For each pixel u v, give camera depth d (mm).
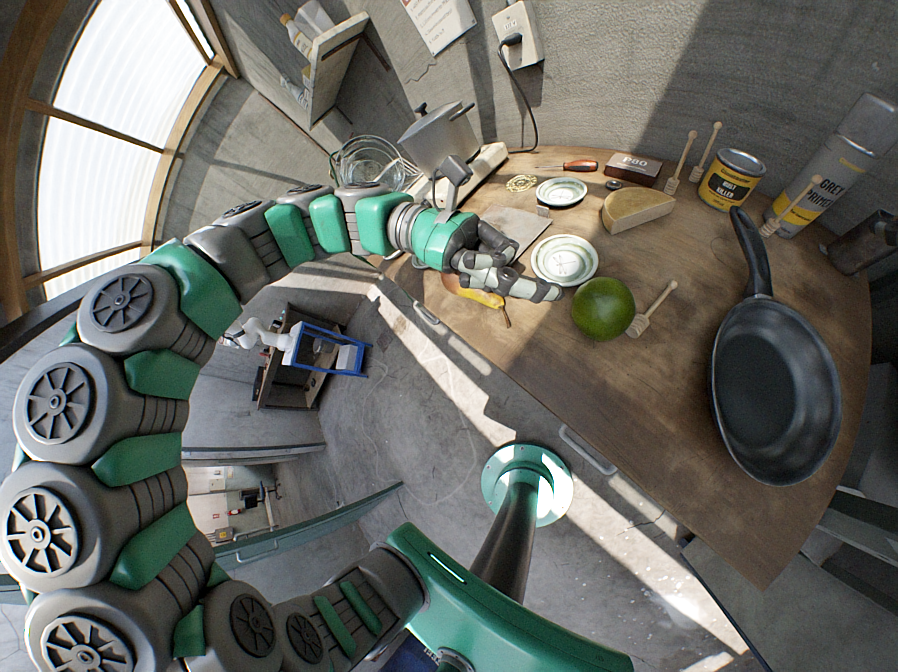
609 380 162
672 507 79
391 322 1764
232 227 86
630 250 178
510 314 247
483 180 388
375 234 166
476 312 276
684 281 132
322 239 167
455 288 249
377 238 169
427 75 248
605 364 169
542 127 281
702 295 116
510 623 103
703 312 113
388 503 1160
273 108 489
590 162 219
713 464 69
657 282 152
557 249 227
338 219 155
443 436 1137
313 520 539
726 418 73
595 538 507
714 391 75
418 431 1242
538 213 252
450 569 199
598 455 676
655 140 142
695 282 123
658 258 155
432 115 235
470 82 239
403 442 1276
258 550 329
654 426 121
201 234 65
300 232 145
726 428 70
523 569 256
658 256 155
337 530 1047
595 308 136
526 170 324
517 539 352
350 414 1705
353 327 2159
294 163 888
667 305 141
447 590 158
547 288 139
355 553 946
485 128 371
